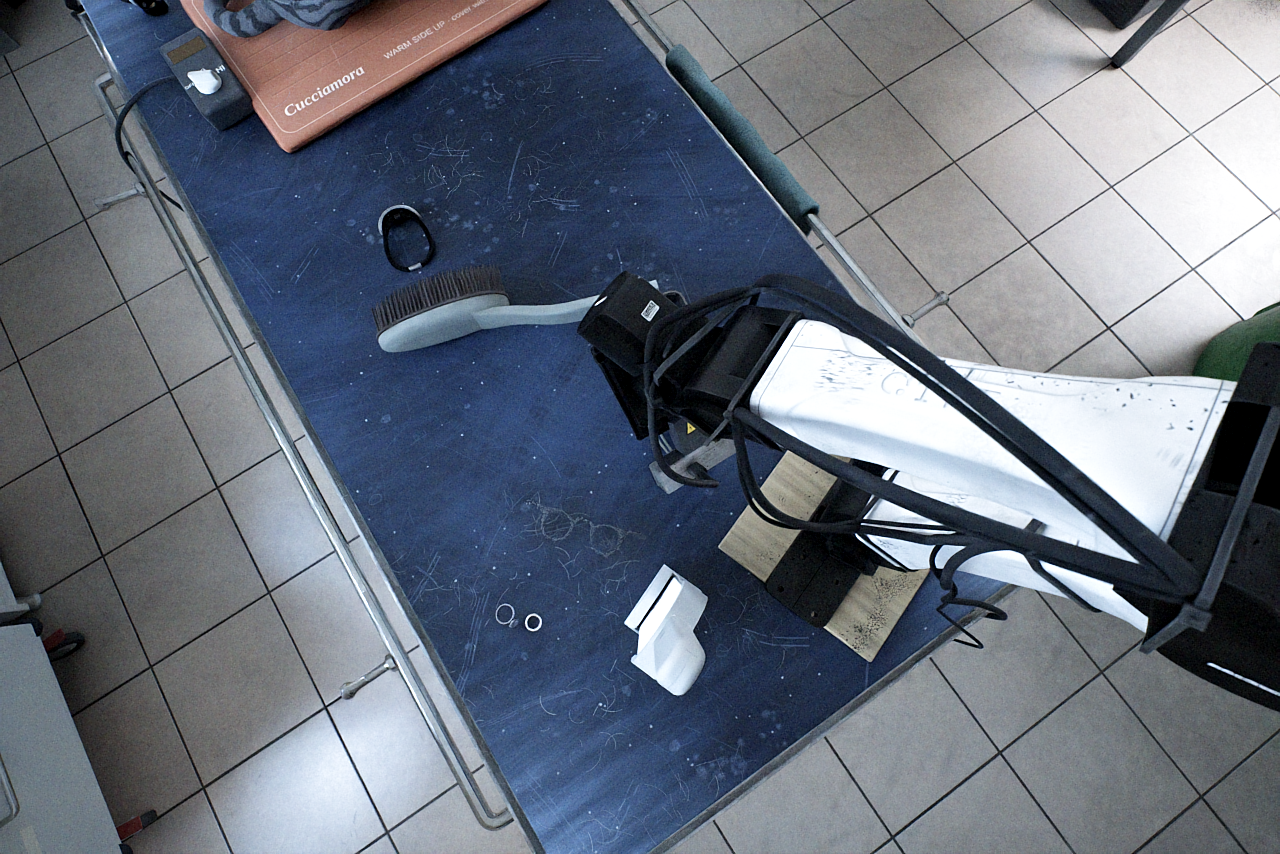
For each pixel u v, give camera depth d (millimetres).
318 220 688
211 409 1428
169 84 736
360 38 729
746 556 582
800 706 558
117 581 1336
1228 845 1182
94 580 1337
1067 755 1225
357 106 709
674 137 707
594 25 748
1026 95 1605
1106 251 1492
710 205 685
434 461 619
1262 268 1475
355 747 1248
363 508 608
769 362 332
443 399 634
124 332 1479
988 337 1443
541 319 614
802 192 724
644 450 618
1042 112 1591
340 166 705
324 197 695
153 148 761
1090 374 1417
